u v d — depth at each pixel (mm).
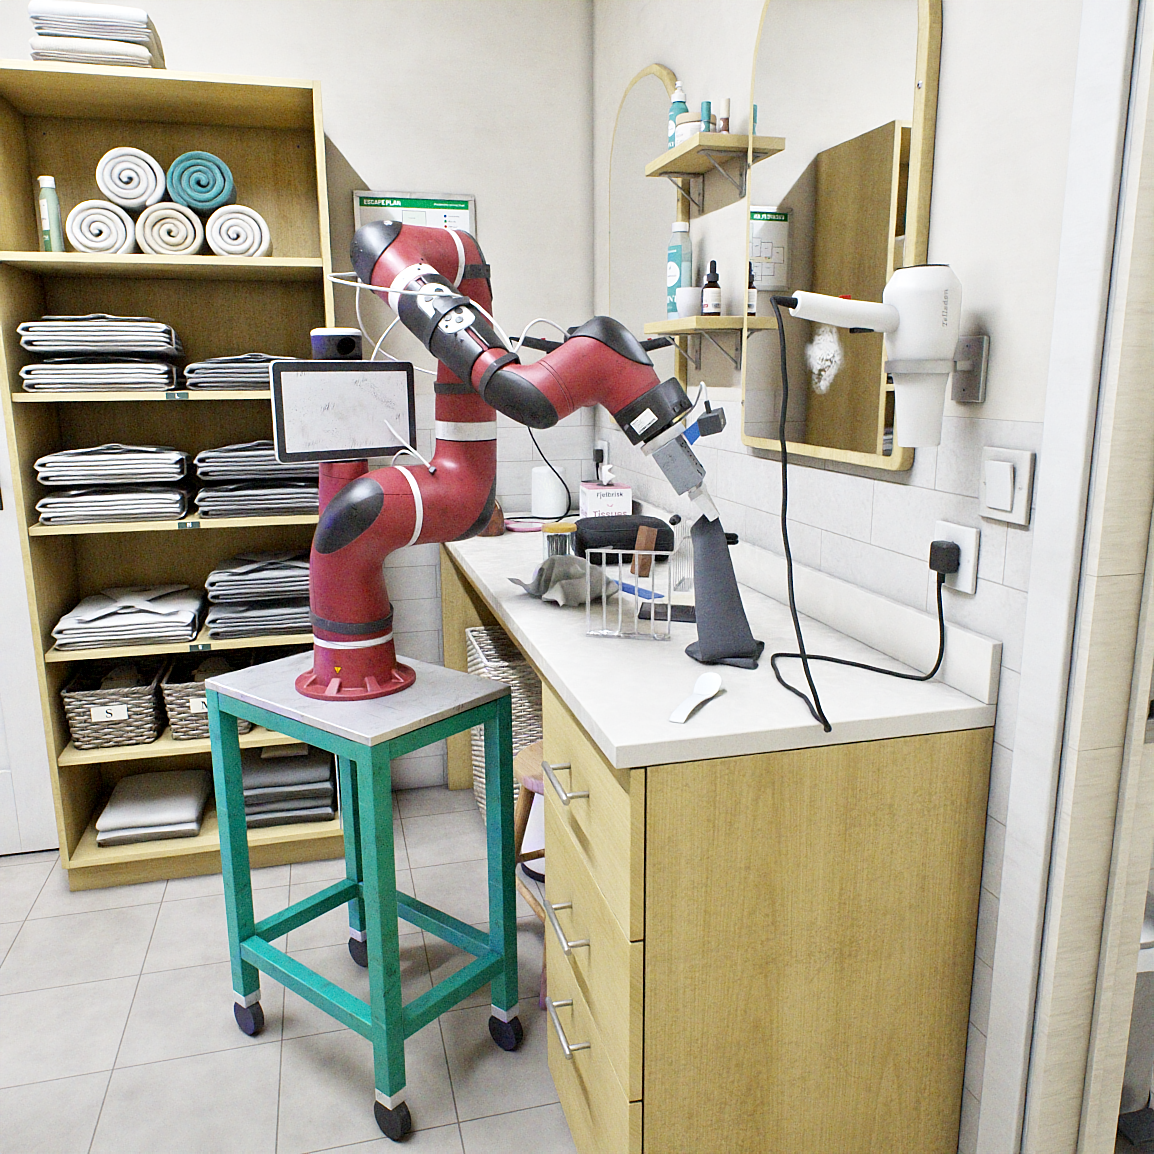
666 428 1344
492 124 2672
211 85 2135
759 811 1152
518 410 1305
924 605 1348
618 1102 1236
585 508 2458
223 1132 1643
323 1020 1926
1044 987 1160
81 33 2085
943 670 1289
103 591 2591
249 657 2735
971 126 1194
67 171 2421
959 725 1203
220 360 2260
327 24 2518
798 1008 1226
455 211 2686
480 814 2819
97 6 2082
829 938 1216
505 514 2846
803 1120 1265
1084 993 1162
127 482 2338
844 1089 1272
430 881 2450
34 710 2531
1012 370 1150
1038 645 1115
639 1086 1188
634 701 1228
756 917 1181
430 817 2802
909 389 1186
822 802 1173
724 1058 1211
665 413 1330
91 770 2626
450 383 1625
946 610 1301
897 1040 1279
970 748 1214
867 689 1269
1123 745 1102
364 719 1538
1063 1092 1187
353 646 1643
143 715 2385
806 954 1212
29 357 2291
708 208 1989
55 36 2085
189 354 2577
